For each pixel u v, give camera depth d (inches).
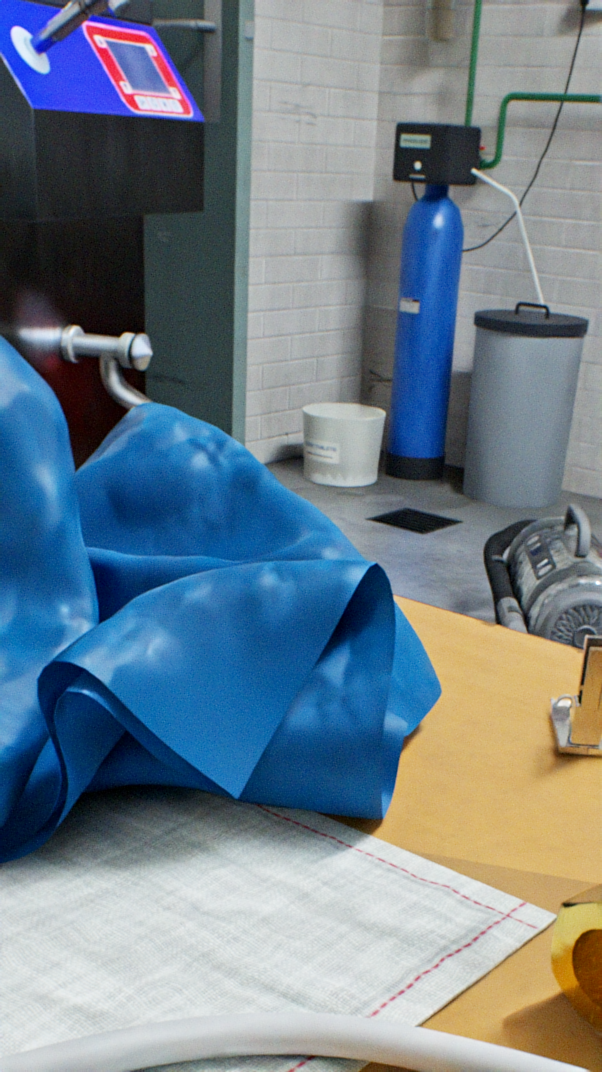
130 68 73.92
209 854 11.81
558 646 17.49
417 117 152.23
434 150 139.35
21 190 65.26
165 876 11.42
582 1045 9.66
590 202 142.27
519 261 149.87
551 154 143.34
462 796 13.28
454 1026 9.79
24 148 64.31
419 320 148.11
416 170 141.49
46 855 11.64
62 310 77.02
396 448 155.57
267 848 11.97
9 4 65.22
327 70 146.80
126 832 12.10
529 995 10.20
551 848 12.38
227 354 99.20
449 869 11.92
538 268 148.65
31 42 64.53
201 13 90.54
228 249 95.87
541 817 12.95
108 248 80.43
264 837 12.15
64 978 9.97
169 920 10.79
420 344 149.21
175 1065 9.11
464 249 149.71
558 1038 9.72
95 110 68.56
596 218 142.42
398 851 12.04
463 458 163.28
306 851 11.95
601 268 143.89
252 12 89.58
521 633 17.89
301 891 11.31
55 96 65.58
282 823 12.42
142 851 11.80
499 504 146.81
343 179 154.62
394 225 158.85
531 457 143.92
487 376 141.93
